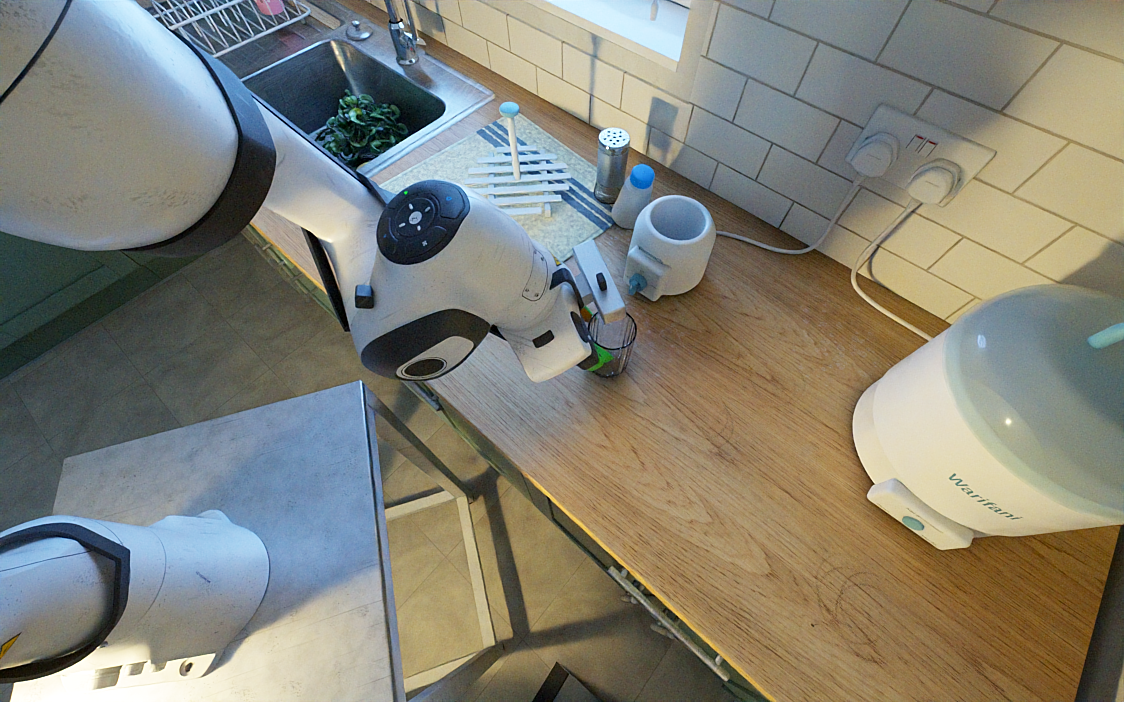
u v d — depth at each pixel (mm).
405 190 320
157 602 422
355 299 330
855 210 697
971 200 587
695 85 733
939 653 509
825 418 642
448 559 1378
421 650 1267
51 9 145
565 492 591
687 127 796
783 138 696
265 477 610
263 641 521
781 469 607
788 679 497
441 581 1349
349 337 1747
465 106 971
